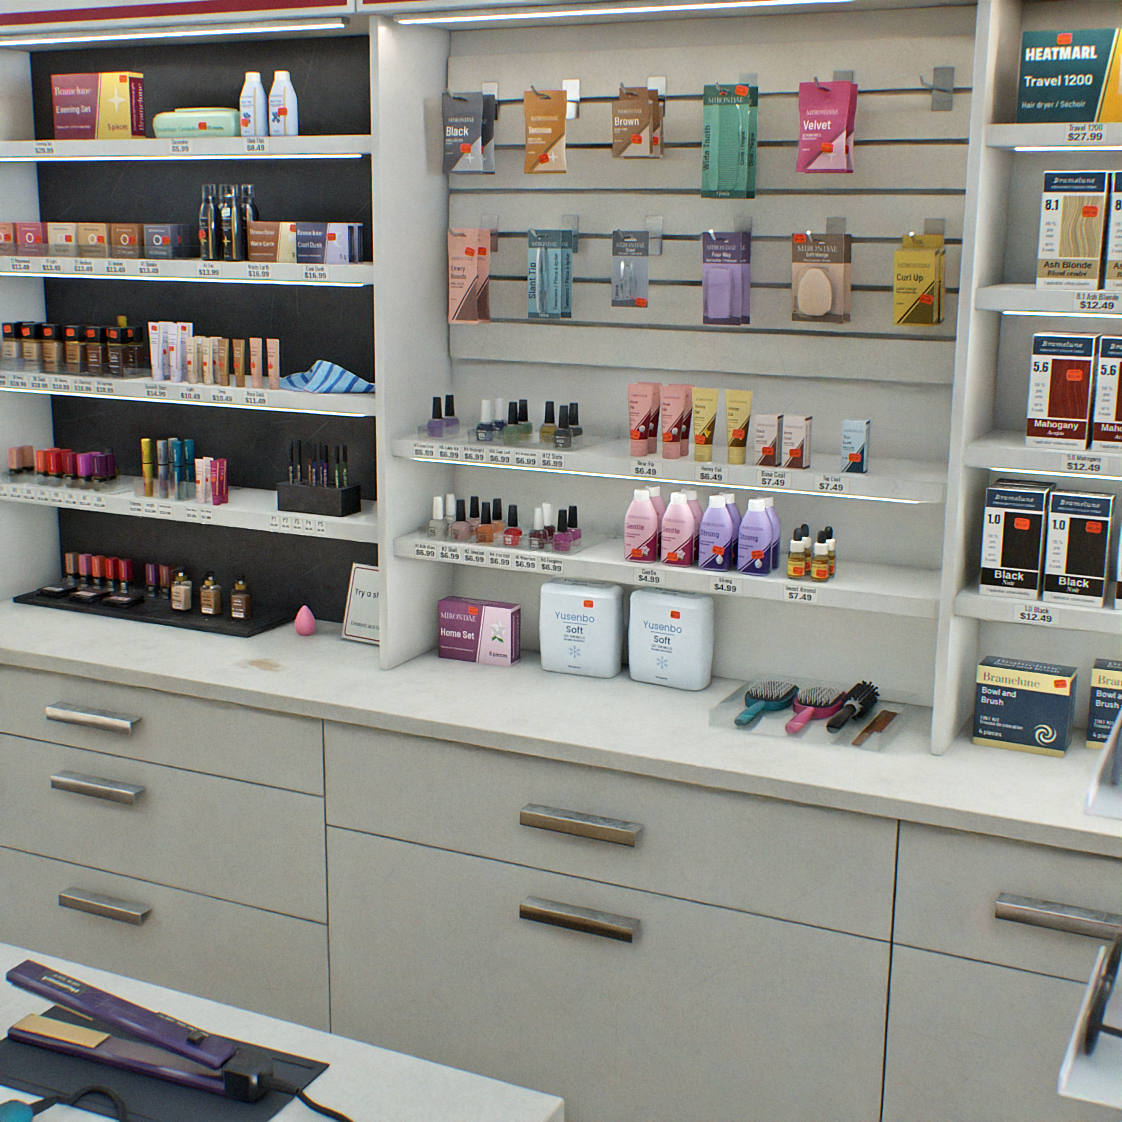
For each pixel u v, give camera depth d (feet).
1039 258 7.318
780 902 7.721
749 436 8.788
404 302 8.969
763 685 8.627
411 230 8.957
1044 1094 7.307
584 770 8.072
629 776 7.961
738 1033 7.968
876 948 7.541
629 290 8.473
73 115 9.655
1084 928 6.958
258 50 9.723
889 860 7.425
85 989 4.635
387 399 8.911
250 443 10.331
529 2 7.900
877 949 7.540
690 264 8.676
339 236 8.971
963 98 7.872
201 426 10.483
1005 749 7.950
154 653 9.543
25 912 10.132
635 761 7.835
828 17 8.155
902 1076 7.610
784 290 8.469
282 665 9.314
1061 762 7.766
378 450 8.962
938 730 7.815
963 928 7.327
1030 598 7.643
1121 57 6.995
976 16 7.834
